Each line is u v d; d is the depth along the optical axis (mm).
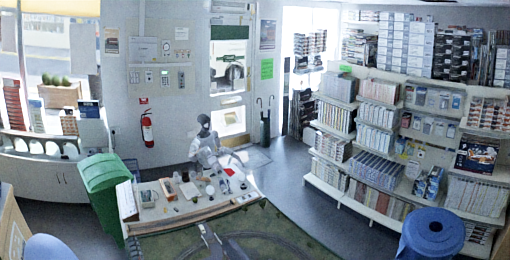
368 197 2210
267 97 4161
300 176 3091
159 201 1254
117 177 1322
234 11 3572
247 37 3869
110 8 2345
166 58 2879
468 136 1635
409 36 2408
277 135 4314
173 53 2970
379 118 2306
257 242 1123
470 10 3463
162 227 1008
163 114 2816
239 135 3771
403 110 2281
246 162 3308
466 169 1498
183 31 3085
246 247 1065
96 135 1786
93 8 2194
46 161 1043
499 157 1419
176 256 834
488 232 1134
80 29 2081
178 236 999
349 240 1859
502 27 2983
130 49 2434
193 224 1143
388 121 2224
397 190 1973
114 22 2384
